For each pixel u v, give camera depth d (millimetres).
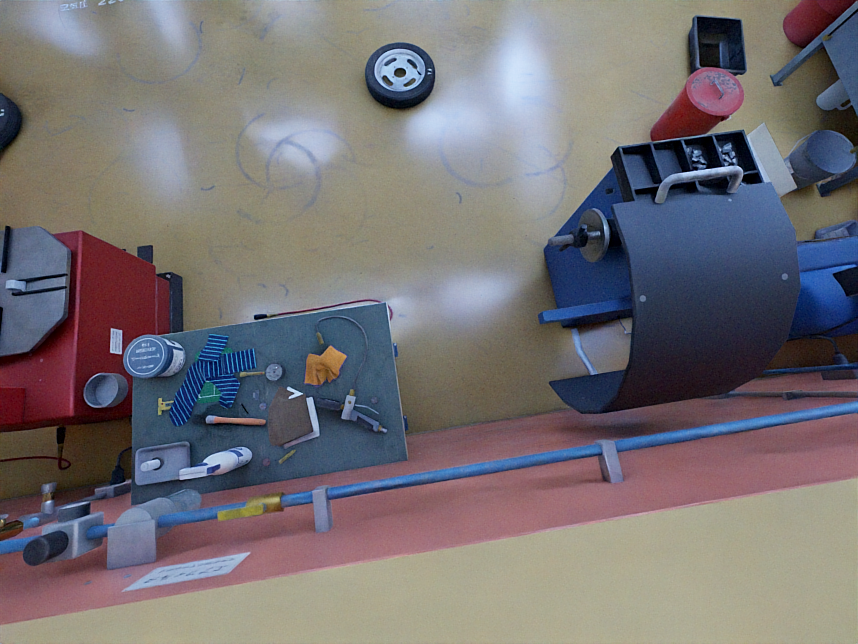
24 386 1367
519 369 2020
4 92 2397
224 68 2441
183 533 737
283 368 1207
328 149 2312
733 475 578
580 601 329
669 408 1399
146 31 2504
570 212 2222
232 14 2536
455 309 2092
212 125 2347
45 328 1348
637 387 832
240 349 1238
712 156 1312
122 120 2354
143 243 2174
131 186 2254
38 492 1882
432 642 305
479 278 2132
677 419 1141
